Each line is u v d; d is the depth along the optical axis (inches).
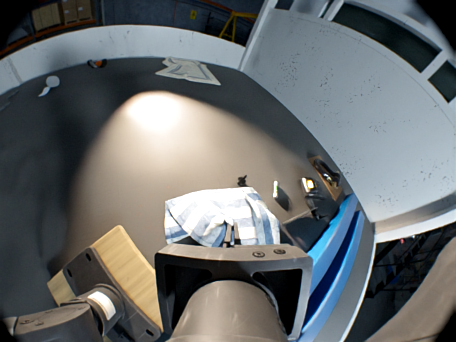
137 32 18.27
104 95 12.58
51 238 4.31
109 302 3.43
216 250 2.84
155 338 3.69
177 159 11.28
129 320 3.80
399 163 12.60
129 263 5.73
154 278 5.82
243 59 37.75
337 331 6.26
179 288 2.72
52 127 7.52
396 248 69.31
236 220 8.64
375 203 18.00
